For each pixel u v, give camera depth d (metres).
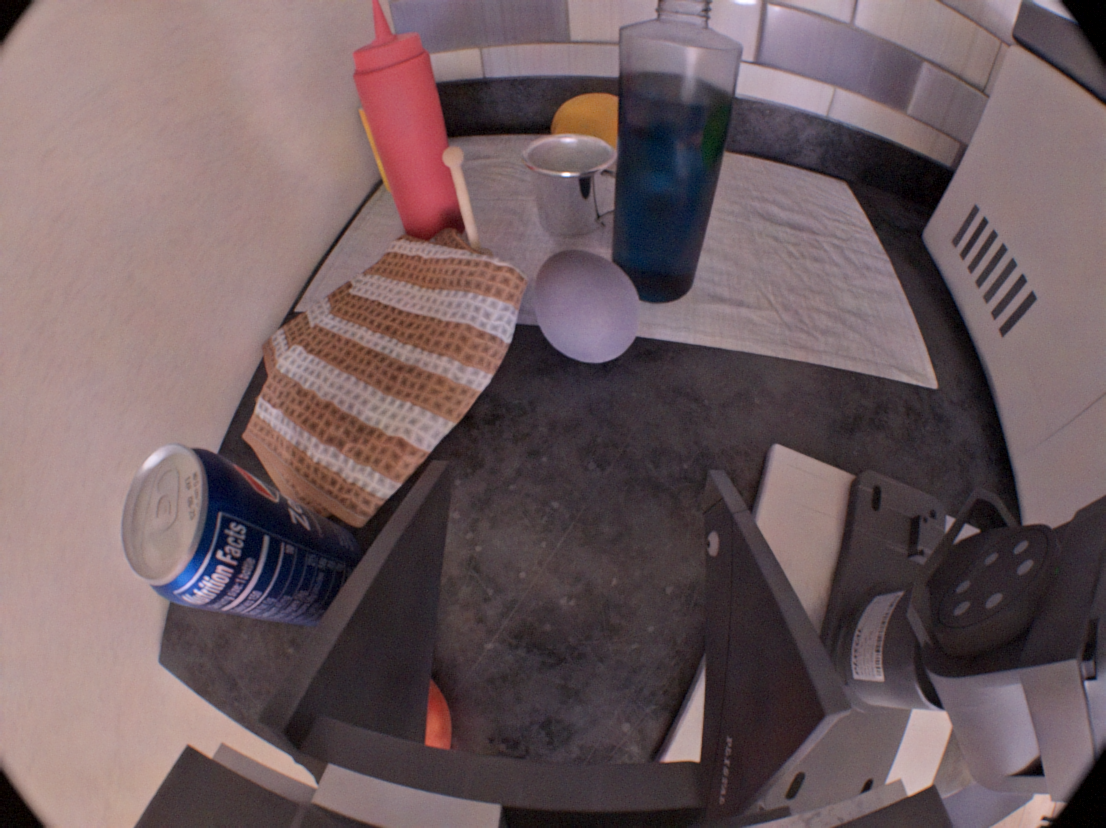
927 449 0.210
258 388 0.271
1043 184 0.117
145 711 0.143
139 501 0.103
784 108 0.330
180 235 0.186
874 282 0.285
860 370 0.243
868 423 0.224
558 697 0.169
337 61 0.272
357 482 0.212
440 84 0.387
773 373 0.247
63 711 0.077
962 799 0.430
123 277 0.150
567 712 0.165
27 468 0.094
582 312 0.214
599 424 0.239
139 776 0.111
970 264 0.225
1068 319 0.119
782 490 0.199
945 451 0.207
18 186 0.062
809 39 0.258
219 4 0.129
